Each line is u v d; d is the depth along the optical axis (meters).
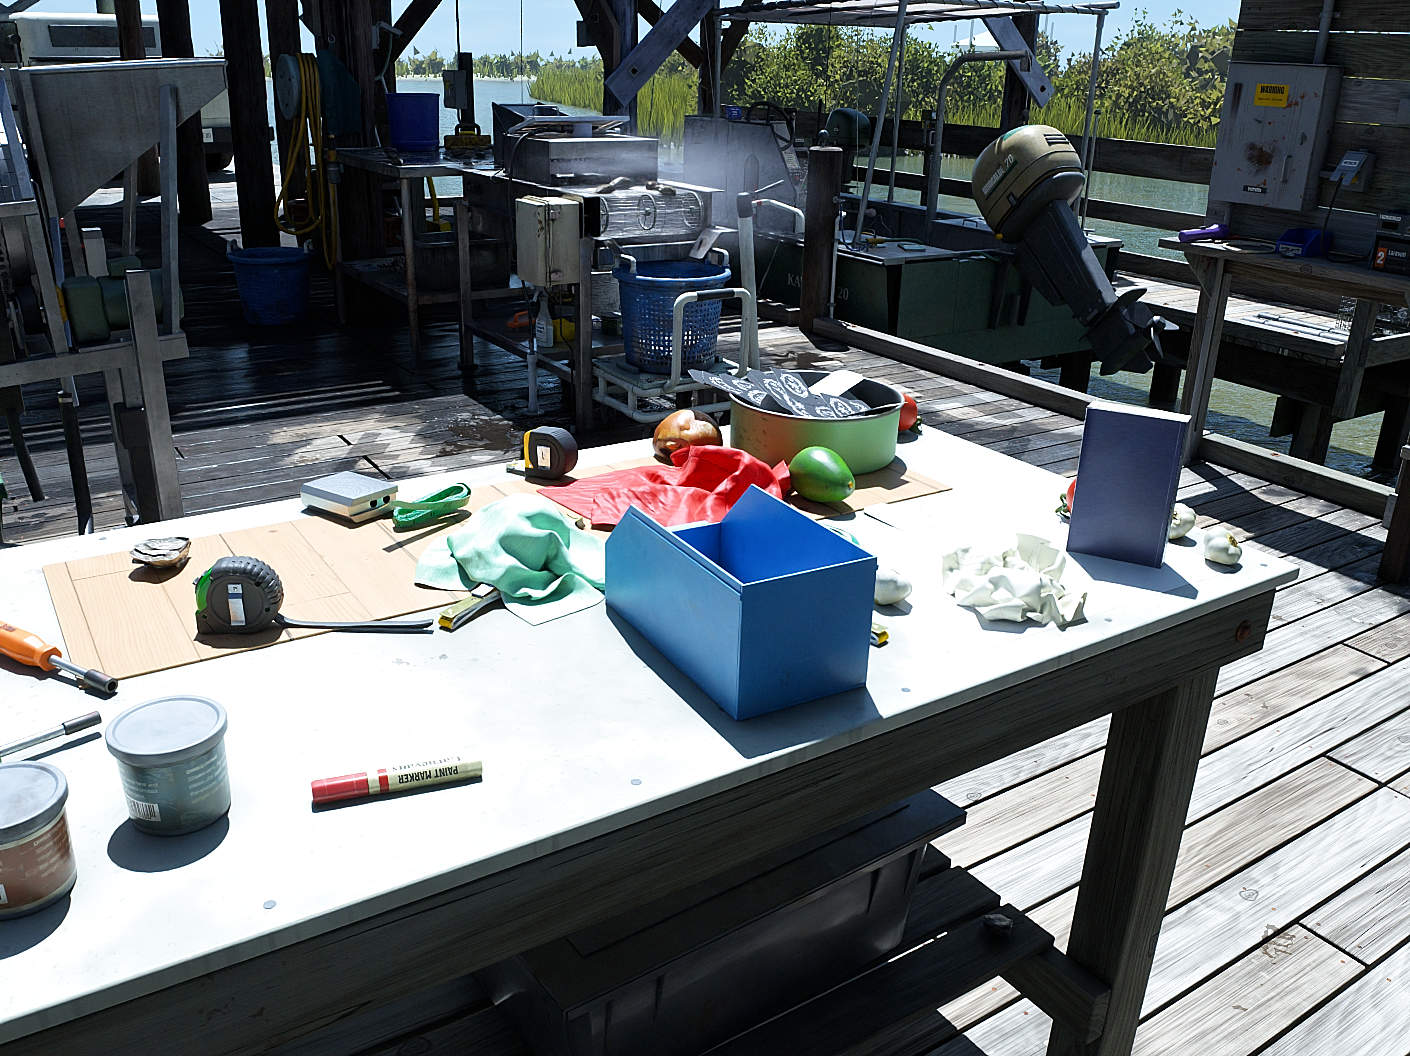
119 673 1.060
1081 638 1.187
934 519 1.486
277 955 0.777
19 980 0.707
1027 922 1.669
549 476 1.571
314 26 5.964
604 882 0.923
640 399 5.140
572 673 1.092
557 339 5.126
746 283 5.094
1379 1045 1.797
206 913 0.772
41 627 1.145
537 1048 1.393
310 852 0.836
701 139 7.735
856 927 1.525
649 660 1.120
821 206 6.232
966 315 6.615
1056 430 4.882
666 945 1.286
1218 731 2.676
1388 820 2.361
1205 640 1.321
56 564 1.279
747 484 1.468
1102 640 1.190
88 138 2.712
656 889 0.958
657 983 1.310
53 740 0.958
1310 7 3.800
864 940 1.551
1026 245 6.497
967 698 1.094
